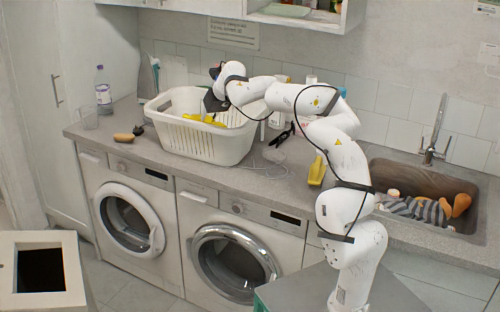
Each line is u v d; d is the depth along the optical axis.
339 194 1.025
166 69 2.293
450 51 1.580
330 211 1.010
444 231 1.379
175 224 1.942
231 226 1.756
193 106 1.935
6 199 2.398
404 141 1.835
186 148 1.737
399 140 1.845
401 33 1.644
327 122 1.072
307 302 1.235
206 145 1.674
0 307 1.175
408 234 1.371
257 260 1.727
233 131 1.564
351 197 1.026
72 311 1.281
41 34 1.854
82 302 1.297
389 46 1.692
